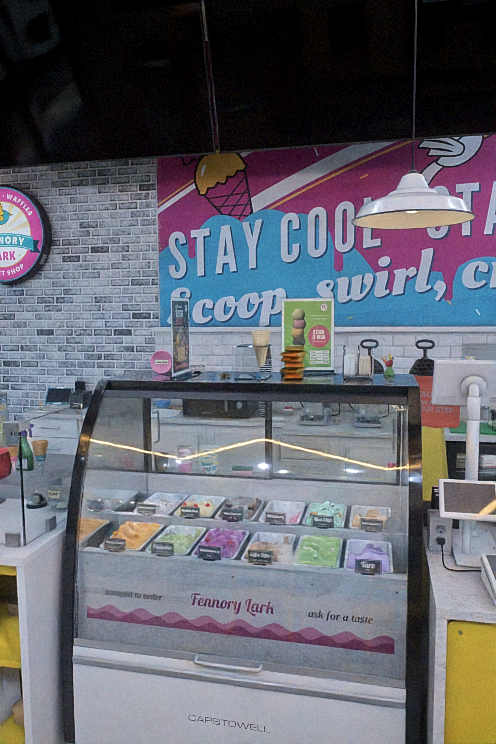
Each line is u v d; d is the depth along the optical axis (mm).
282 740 1883
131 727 2003
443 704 1587
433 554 1901
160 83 3682
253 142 3722
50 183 4621
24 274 4634
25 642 1883
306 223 4206
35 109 3917
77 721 2050
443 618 1564
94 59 3700
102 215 4551
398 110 3473
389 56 3361
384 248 4104
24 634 1881
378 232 4102
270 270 4299
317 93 3523
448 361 1990
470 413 1987
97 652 2015
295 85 3528
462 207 1628
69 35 3669
